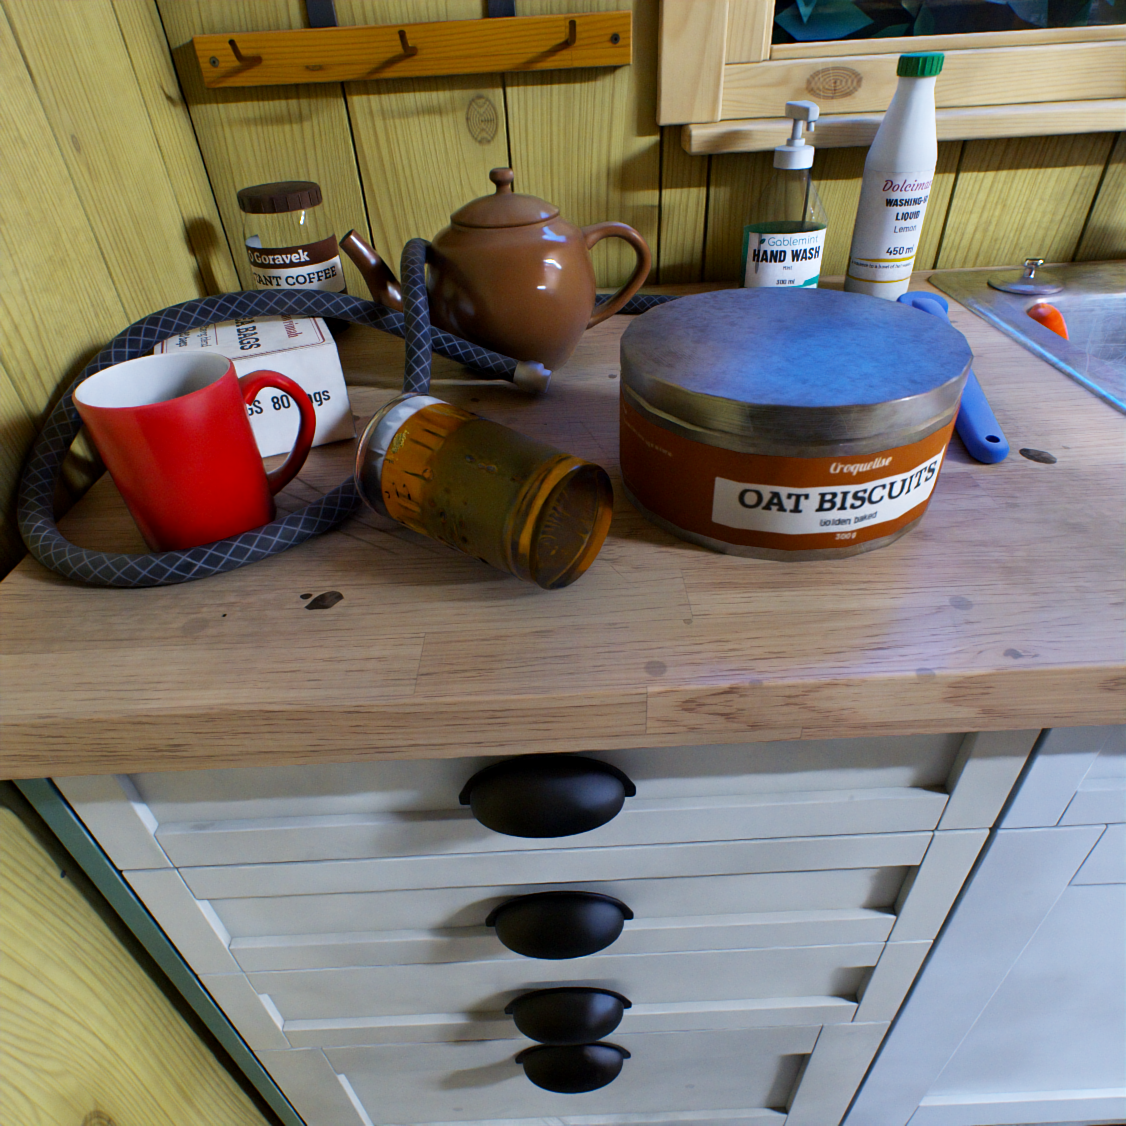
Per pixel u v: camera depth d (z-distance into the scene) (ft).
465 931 1.762
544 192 2.459
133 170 1.983
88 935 1.649
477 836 1.505
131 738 1.107
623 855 1.560
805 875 1.671
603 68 2.257
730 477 1.236
